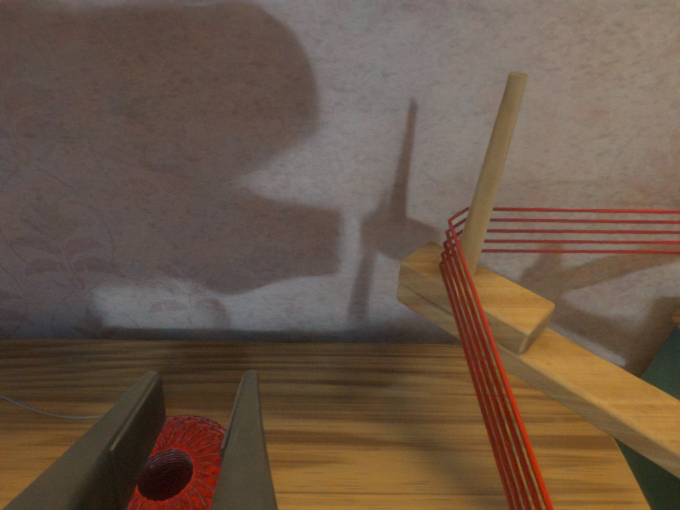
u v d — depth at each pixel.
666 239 0.462
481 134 0.395
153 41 0.351
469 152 0.406
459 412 0.439
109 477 0.110
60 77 0.367
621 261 0.479
